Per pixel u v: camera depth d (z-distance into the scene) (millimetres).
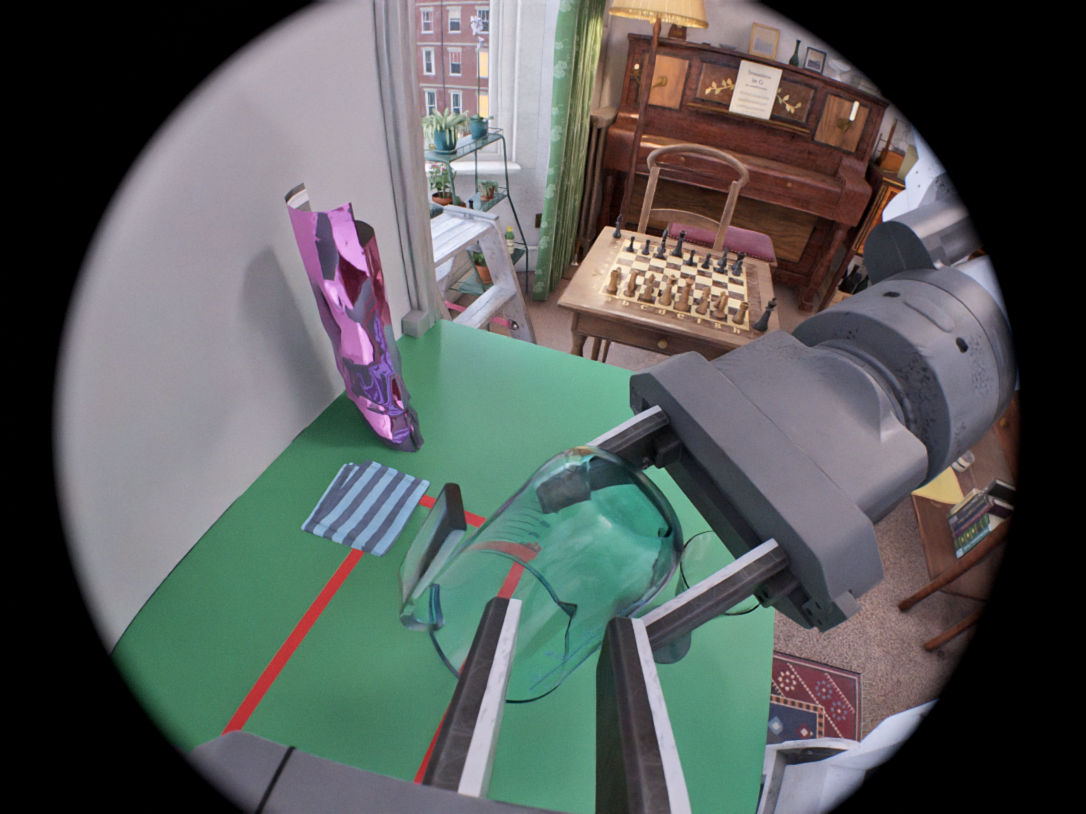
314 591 464
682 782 59
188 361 418
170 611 427
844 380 149
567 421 675
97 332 313
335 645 427
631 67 2161
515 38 1820
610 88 2549
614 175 2623
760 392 156
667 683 422
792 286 2711
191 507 470
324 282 422
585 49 1686
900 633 1223
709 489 172
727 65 1993
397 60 503
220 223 401
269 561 483
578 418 682
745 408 151
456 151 1581
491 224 1340
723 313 1102
